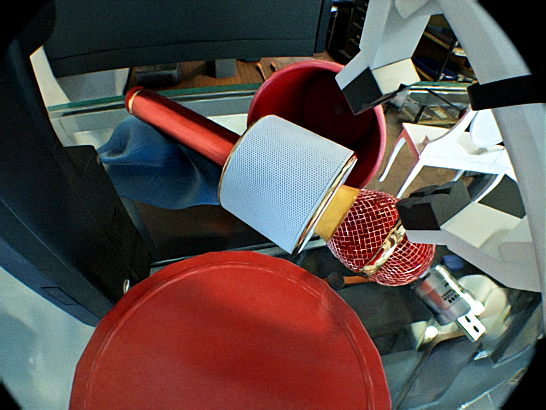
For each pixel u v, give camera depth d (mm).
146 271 173
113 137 257
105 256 118
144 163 221
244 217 172
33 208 72
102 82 590
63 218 88
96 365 70
